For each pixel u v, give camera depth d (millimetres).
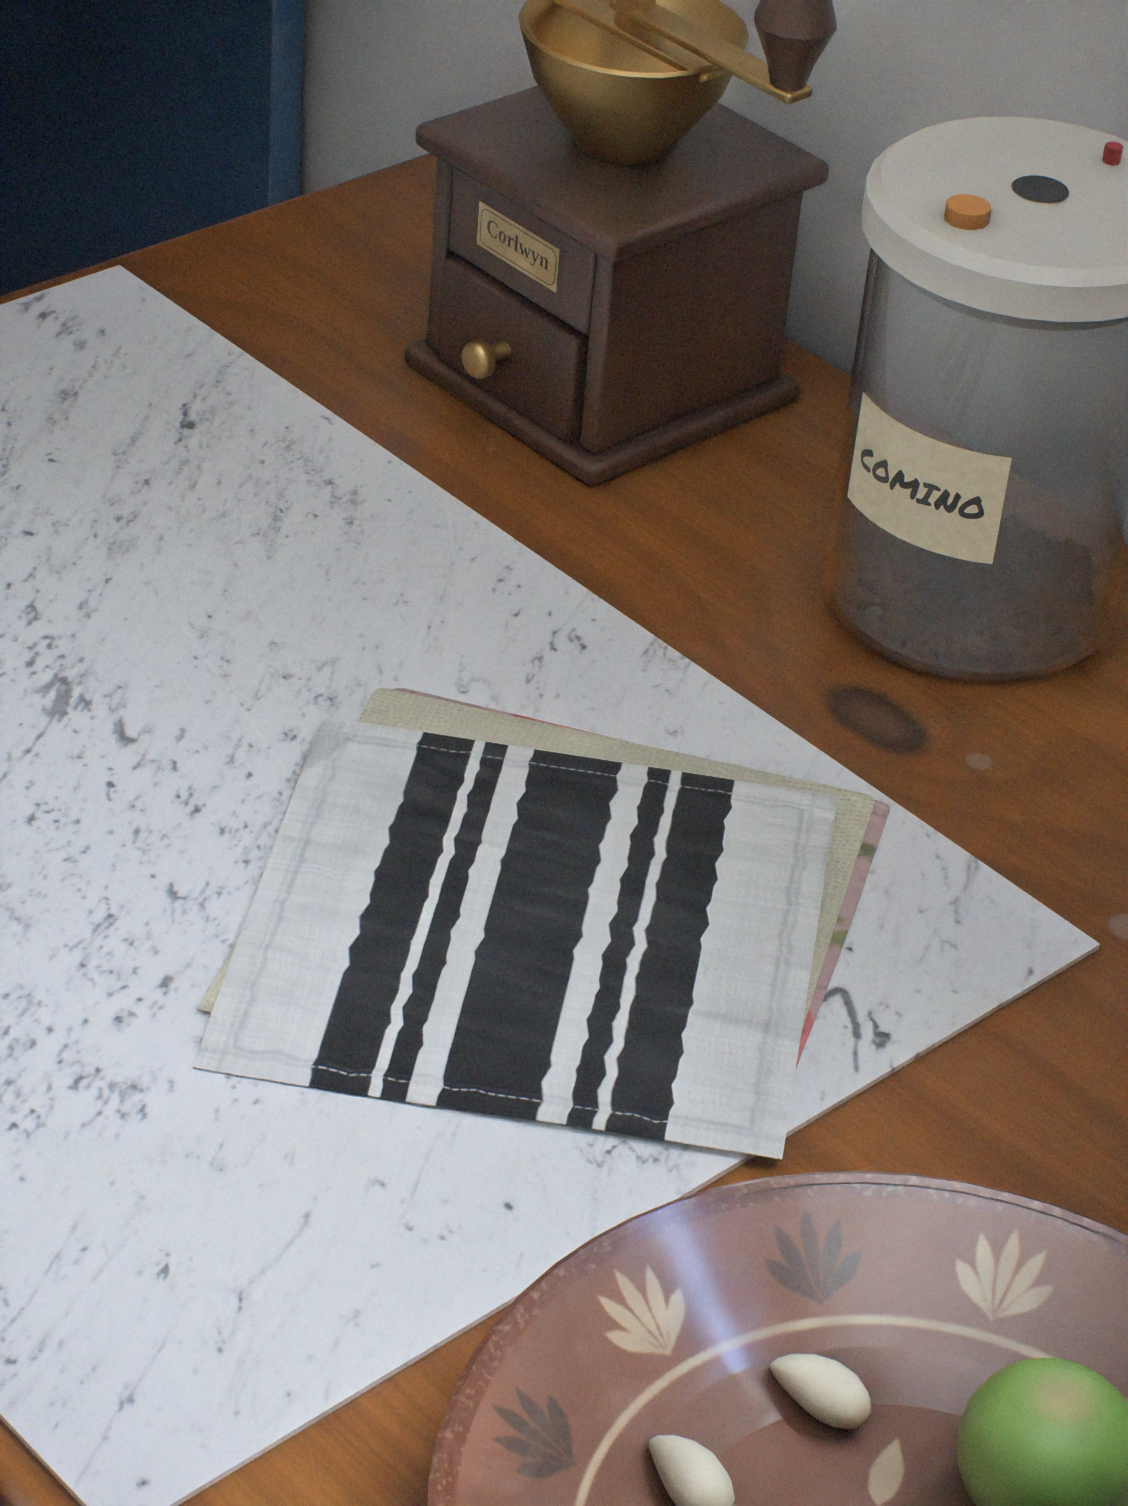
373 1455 805
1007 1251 841
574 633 1086
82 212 1594
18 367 1193
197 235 1286
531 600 1099
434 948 949
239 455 1157
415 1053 913
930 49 1164
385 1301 843
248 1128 889
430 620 1086
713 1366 820
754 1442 810
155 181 1534
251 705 1041
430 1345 832
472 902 967
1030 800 1036
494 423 1191
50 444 1154
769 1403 818
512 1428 783
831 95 1210
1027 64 1133
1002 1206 847
